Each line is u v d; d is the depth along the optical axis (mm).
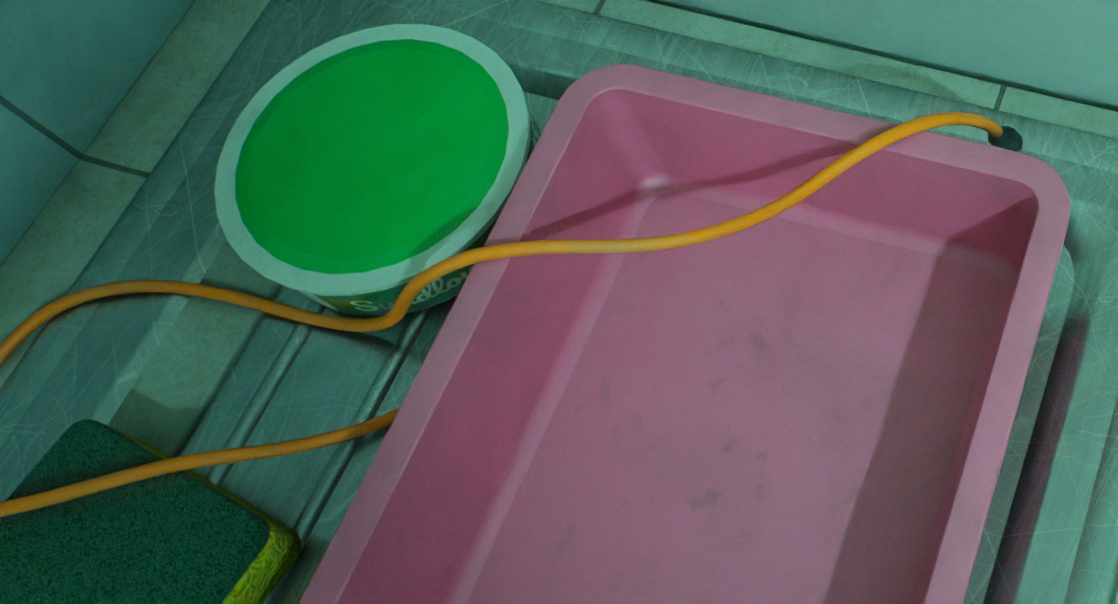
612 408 524
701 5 650
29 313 565
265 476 529
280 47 628
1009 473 520
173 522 485
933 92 606
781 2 624
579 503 505
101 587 474
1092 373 533
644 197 570
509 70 572
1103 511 503
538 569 493
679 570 491
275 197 541
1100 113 598
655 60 617
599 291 548
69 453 498
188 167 596
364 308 544
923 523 497
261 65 623
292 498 525
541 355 519
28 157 577
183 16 643
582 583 490
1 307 567
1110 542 497
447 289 550
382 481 445
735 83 609
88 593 473
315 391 547
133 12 613
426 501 463
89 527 484
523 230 492
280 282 523
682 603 485
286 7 638
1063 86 615
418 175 545
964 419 517
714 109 516
